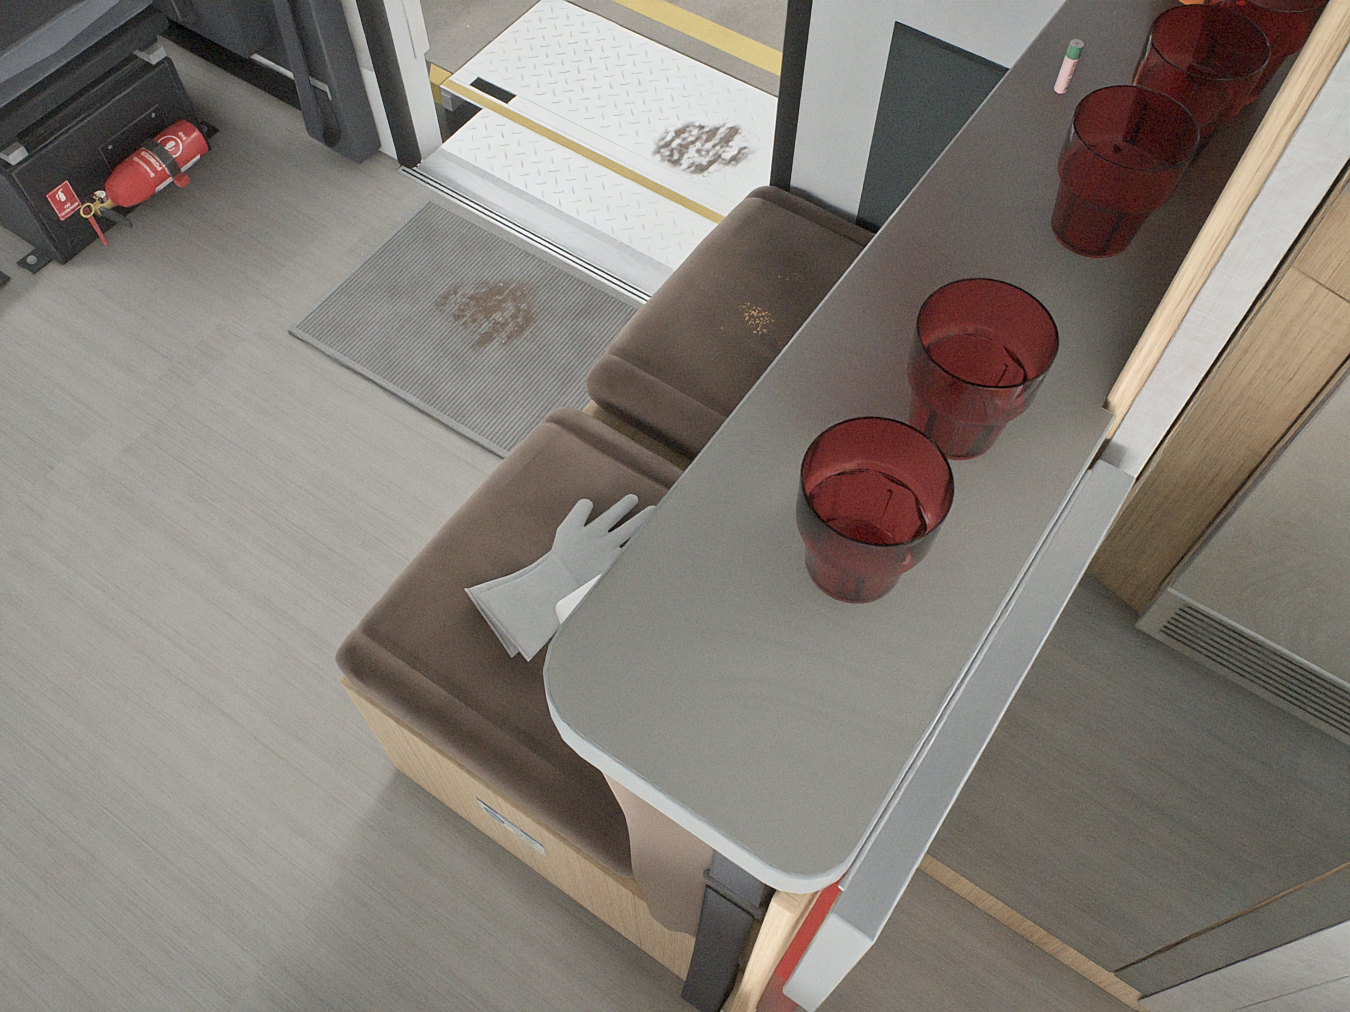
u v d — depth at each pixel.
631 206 2.351
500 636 1.332
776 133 1.703
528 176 2.394
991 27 1.375
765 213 1.711
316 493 1.995
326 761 1.751
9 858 1.674
